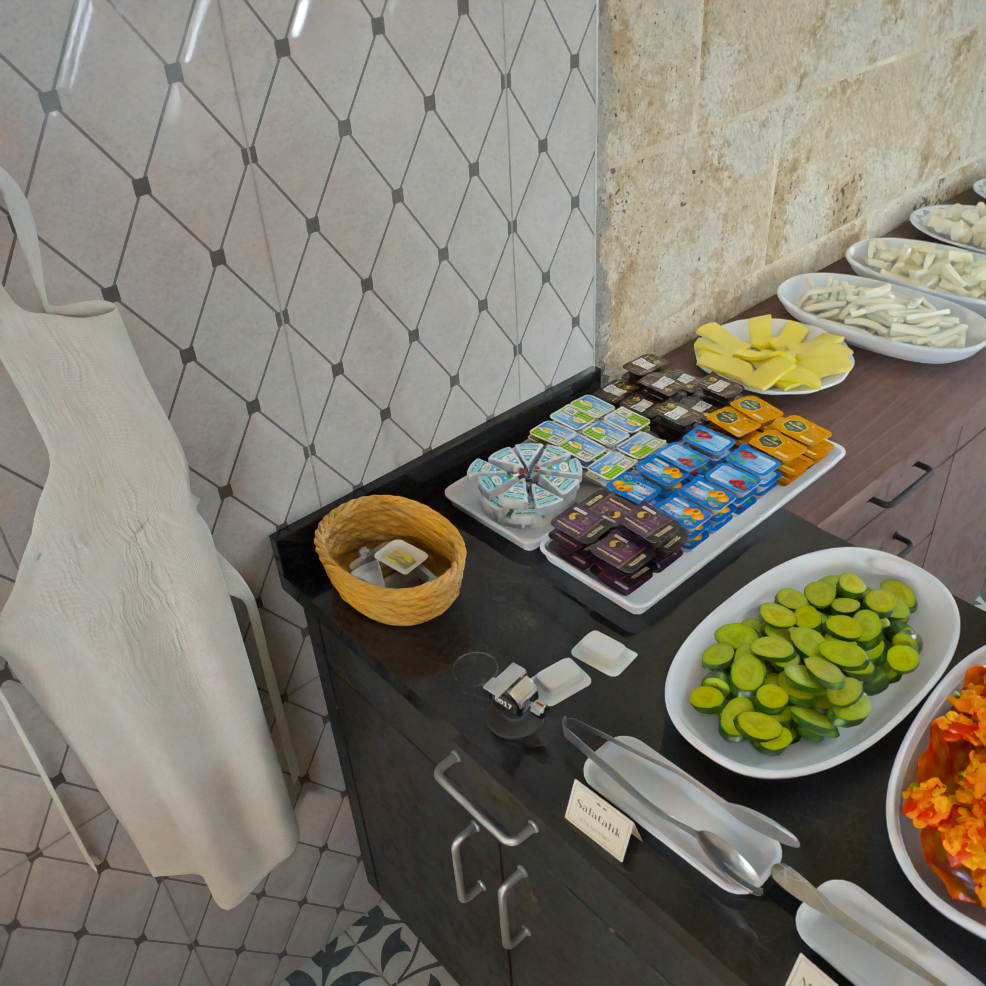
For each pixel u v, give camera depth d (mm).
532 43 1159
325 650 1307
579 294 1413
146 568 984
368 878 1672
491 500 1283
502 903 1103
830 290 1682
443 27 1067
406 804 1331
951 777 919
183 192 948
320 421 1187
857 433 1421
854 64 1664
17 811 1129
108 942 1324
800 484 1295
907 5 1698
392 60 1042
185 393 1044
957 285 1687
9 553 986
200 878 1396
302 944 1645
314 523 1227
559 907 1079
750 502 1270
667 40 1332
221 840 1178
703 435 1345
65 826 1187
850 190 1832
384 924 1721
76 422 882
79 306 828
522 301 1338
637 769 964
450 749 1117
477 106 1144
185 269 984
